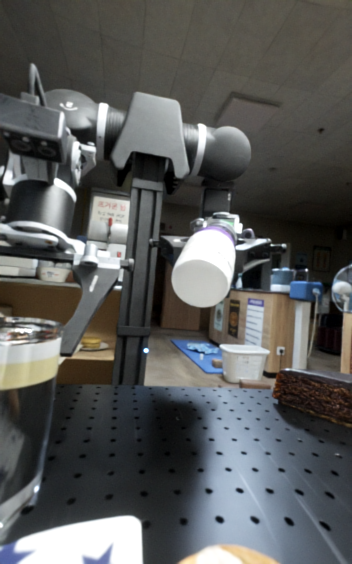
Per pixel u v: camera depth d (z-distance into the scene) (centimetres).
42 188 28.1
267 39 230.0
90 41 247.4
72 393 42.3
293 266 718.4
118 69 271.1
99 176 546.9
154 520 21.6
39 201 27.5
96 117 57.3
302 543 21.9
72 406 38.1
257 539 21.4
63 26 240.5
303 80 265.9
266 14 214.2
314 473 29.0
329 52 240.3
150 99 58.8
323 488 27.2
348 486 28.3
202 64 255.6
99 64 268.3
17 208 27.1
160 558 19.4
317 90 276.9
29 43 261.9
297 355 295.4
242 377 301.7
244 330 391.3
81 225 610.6
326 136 349.1
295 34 226.5
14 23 249.6
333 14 216.5
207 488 25.0
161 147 59.0
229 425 36.6
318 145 370.1
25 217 26.7
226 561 14.0
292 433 36.2
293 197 567.0
